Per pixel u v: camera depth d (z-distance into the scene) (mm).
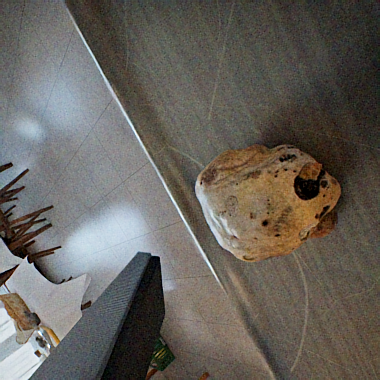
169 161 137
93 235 2544
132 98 131
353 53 75
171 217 1618
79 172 2114
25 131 2414
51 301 1737
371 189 88
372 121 79
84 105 1647
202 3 94
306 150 95
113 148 1665
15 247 3039
